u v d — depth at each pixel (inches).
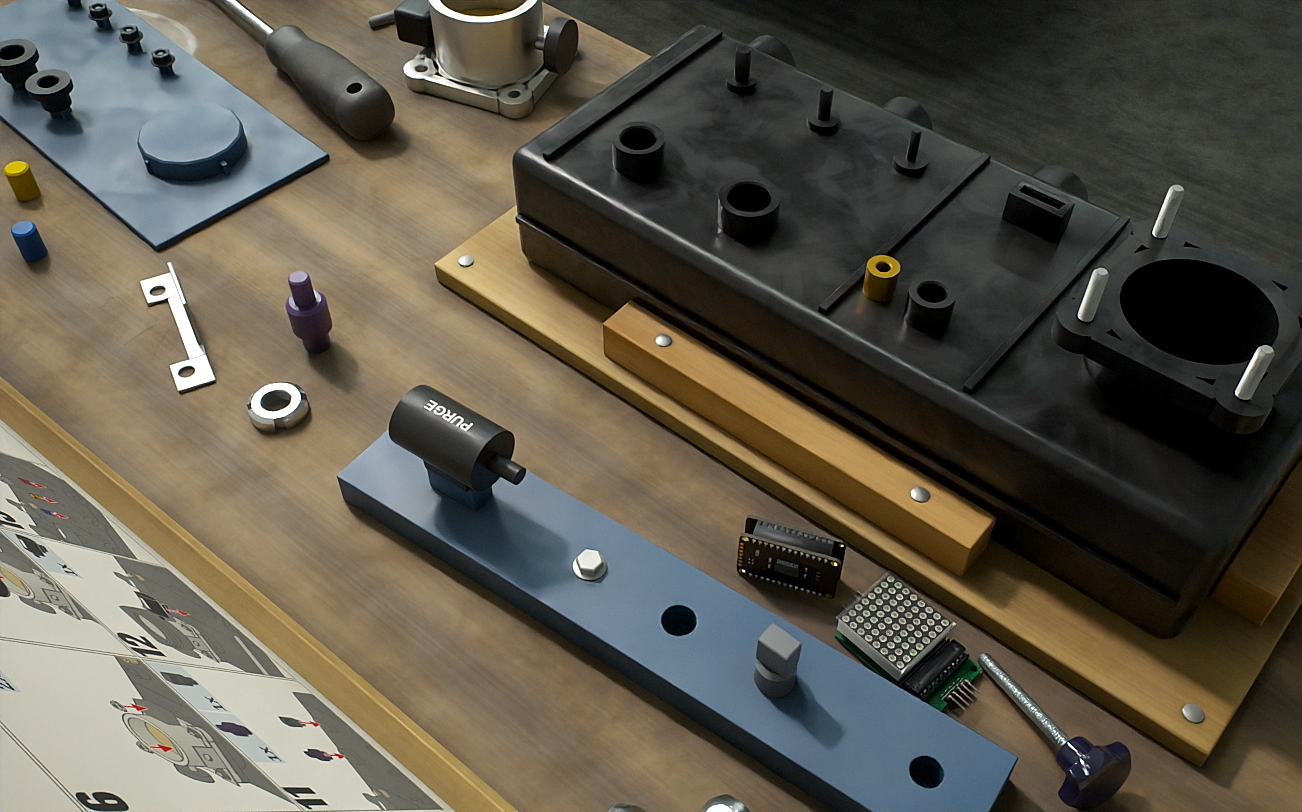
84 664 15.21
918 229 22.90
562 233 24.67
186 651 17.77
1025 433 19.87
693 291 22.98
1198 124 86.84
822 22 94.74
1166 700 19.96
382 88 29.03
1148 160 84.37
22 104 30.04
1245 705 20.45
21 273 26.62
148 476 23.23
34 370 24.88
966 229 22.90
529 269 26.18
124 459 23.48
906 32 93.92
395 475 22.37
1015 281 22.03
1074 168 83.83
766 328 22.22
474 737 19.94
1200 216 80.78
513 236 26.83
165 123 28.89
